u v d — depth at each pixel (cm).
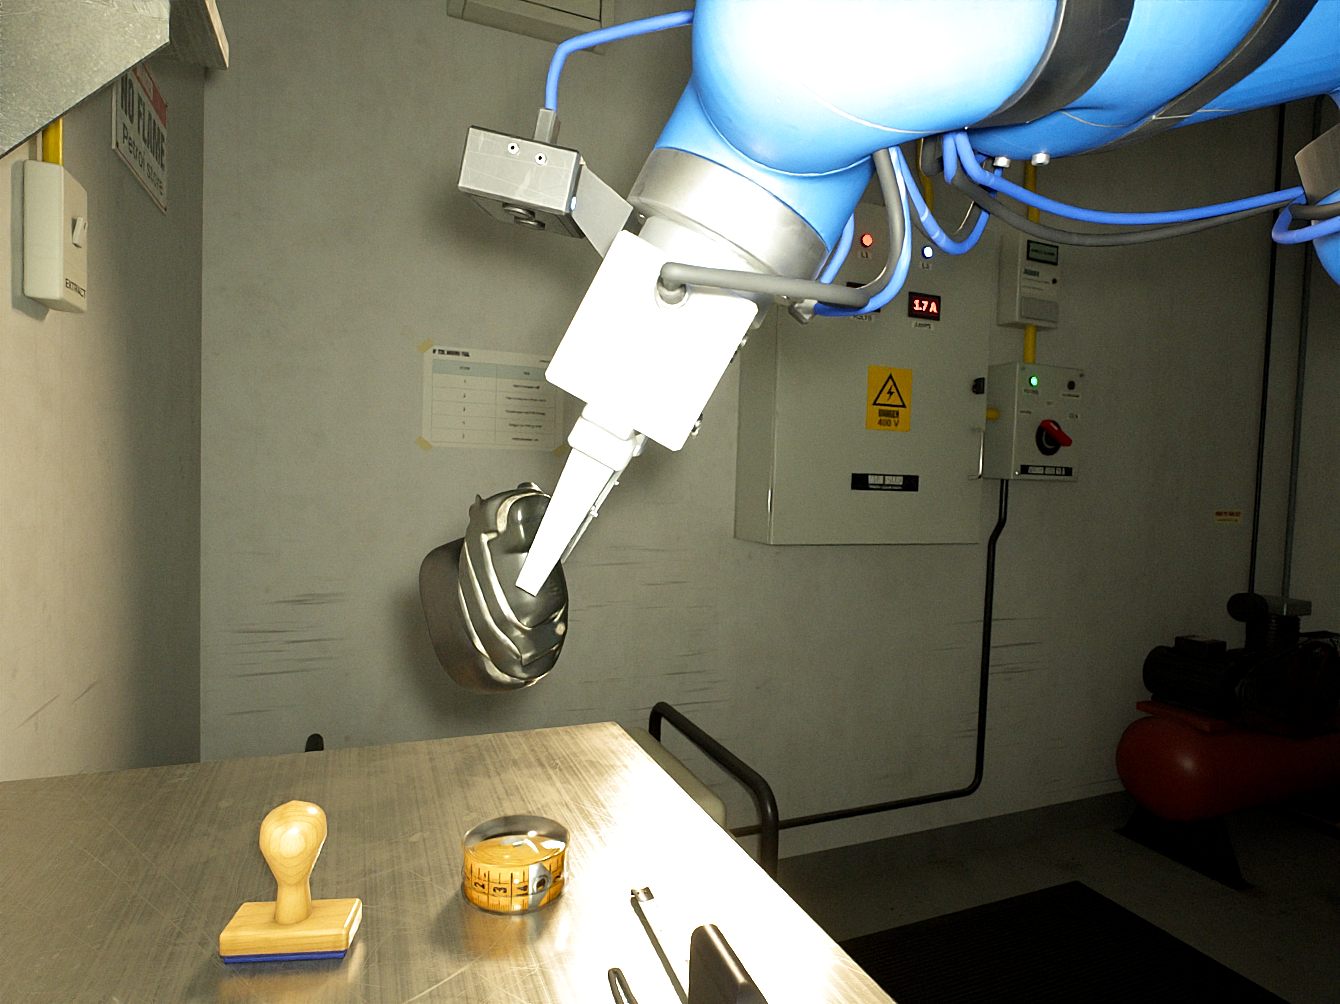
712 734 185.7
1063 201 221.4
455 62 153.6
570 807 55.8
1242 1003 158.2
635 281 23.2
